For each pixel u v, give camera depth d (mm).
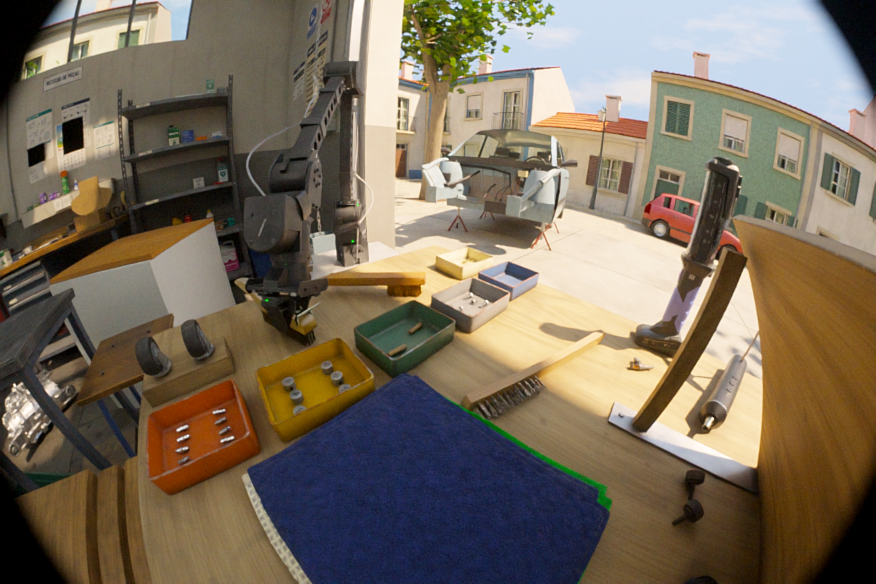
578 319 464
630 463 199
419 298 509
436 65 5194
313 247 1276
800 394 57
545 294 554
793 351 70
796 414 59
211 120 1459
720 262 150
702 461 171
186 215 1532
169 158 1311
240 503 145
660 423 238
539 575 110
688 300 315
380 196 1387
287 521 133
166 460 146
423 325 423
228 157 1714
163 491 114
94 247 971
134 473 228
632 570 102
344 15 988
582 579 109
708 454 176
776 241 74
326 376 305
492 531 145
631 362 349
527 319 459
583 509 152
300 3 1307
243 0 1050
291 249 312
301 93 1610
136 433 468
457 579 112
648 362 346
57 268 584
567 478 187
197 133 1415
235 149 1737
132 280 557
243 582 86
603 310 499
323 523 140
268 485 156
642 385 302
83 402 211
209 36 1051
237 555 103
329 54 1197
